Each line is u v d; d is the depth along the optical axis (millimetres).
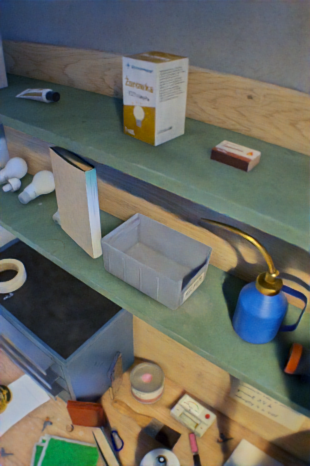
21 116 577
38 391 1017
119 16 600
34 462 847
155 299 627
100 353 909
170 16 543
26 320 893
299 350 501
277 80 495
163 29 563
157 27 568
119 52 642
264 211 373
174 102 474
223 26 500
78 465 846
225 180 420
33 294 963
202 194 404
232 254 668
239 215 387
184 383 1031
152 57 447
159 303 632
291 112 470
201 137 515
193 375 975
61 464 846
